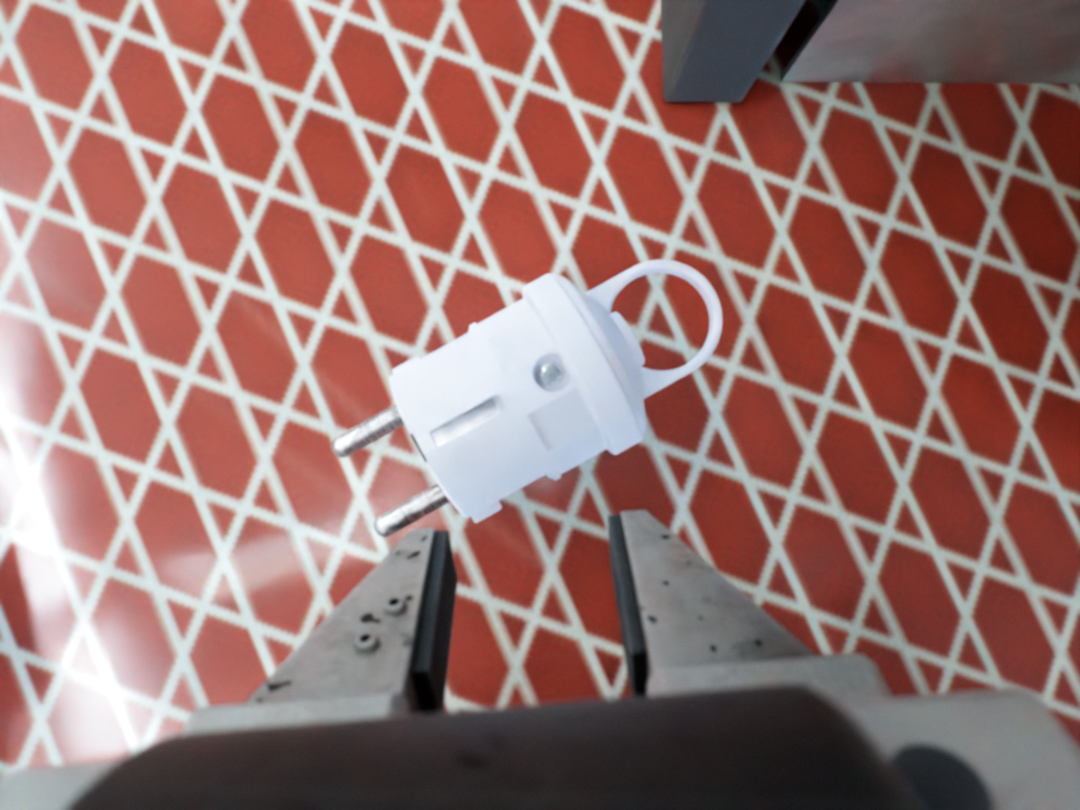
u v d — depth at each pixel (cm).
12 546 16.4
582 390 13.3
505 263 17.3
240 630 16.4
